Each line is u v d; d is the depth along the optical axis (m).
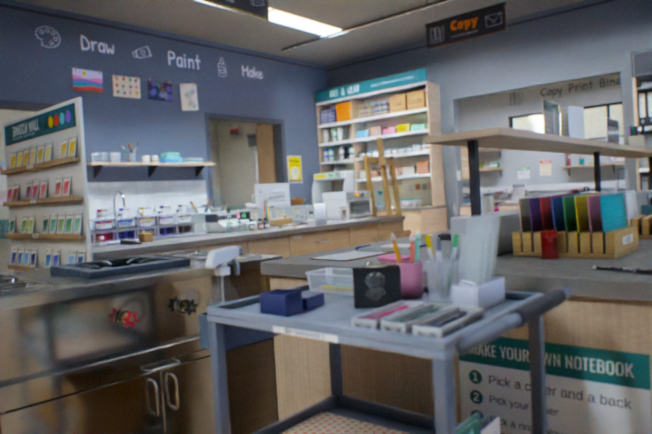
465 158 7.149
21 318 1.419
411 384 1.451
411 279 1.229
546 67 6.046
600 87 8.621
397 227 4.494
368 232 4.192
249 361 1.894
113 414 1.555
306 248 3.664
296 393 1.734
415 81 6.763
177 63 6.138
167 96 6.002
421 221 6.484
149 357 1.636
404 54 7.213
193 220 3.675
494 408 1.302
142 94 5.800
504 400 1.285
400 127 7.009
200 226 3.717
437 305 1.042
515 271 1.281
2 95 4.761
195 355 1.746
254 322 1.091
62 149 2.629
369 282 1.170
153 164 5.628
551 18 5.978
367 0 5.421
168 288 1.717
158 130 5.937
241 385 1.868
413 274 1.229
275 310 1.124
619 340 1.116
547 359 1.214
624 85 5.553
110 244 2.996
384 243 2.180
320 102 7.788
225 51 6.662
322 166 7.894
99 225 3.069
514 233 1.556
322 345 1.649
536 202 1.563
